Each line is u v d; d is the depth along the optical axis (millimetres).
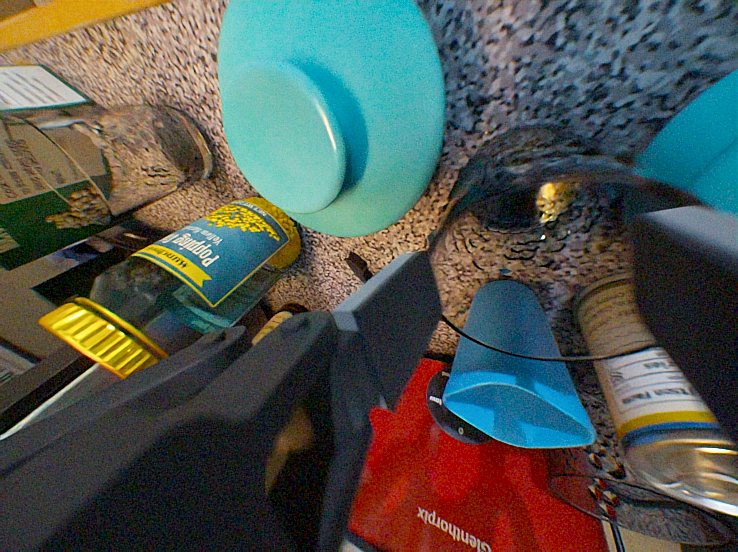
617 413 121
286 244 230
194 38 174
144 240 338
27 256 294
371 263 243
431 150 97
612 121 118
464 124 142
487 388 176
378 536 175
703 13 92
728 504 110
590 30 104
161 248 168
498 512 178
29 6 1187
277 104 82
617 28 101
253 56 94
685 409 98
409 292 56
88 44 214
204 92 198
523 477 195
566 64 113
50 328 126
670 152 96
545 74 117
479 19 115
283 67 74
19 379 179
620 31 101
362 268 238
